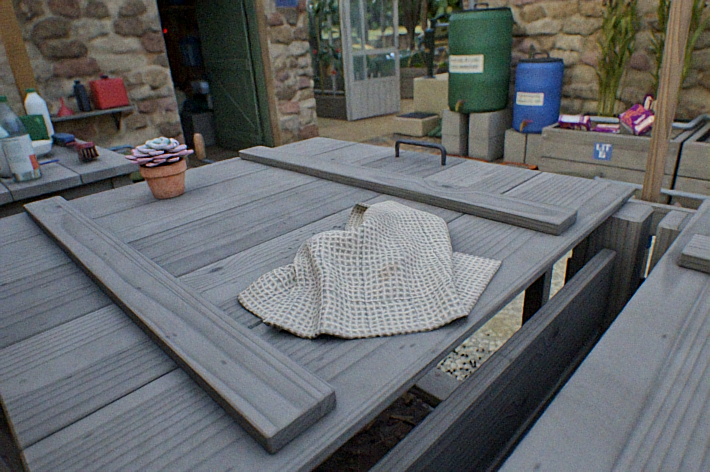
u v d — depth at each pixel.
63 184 1.496
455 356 1.773
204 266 0.562
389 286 0.453
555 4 3.890
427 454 0.387
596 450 0.283
